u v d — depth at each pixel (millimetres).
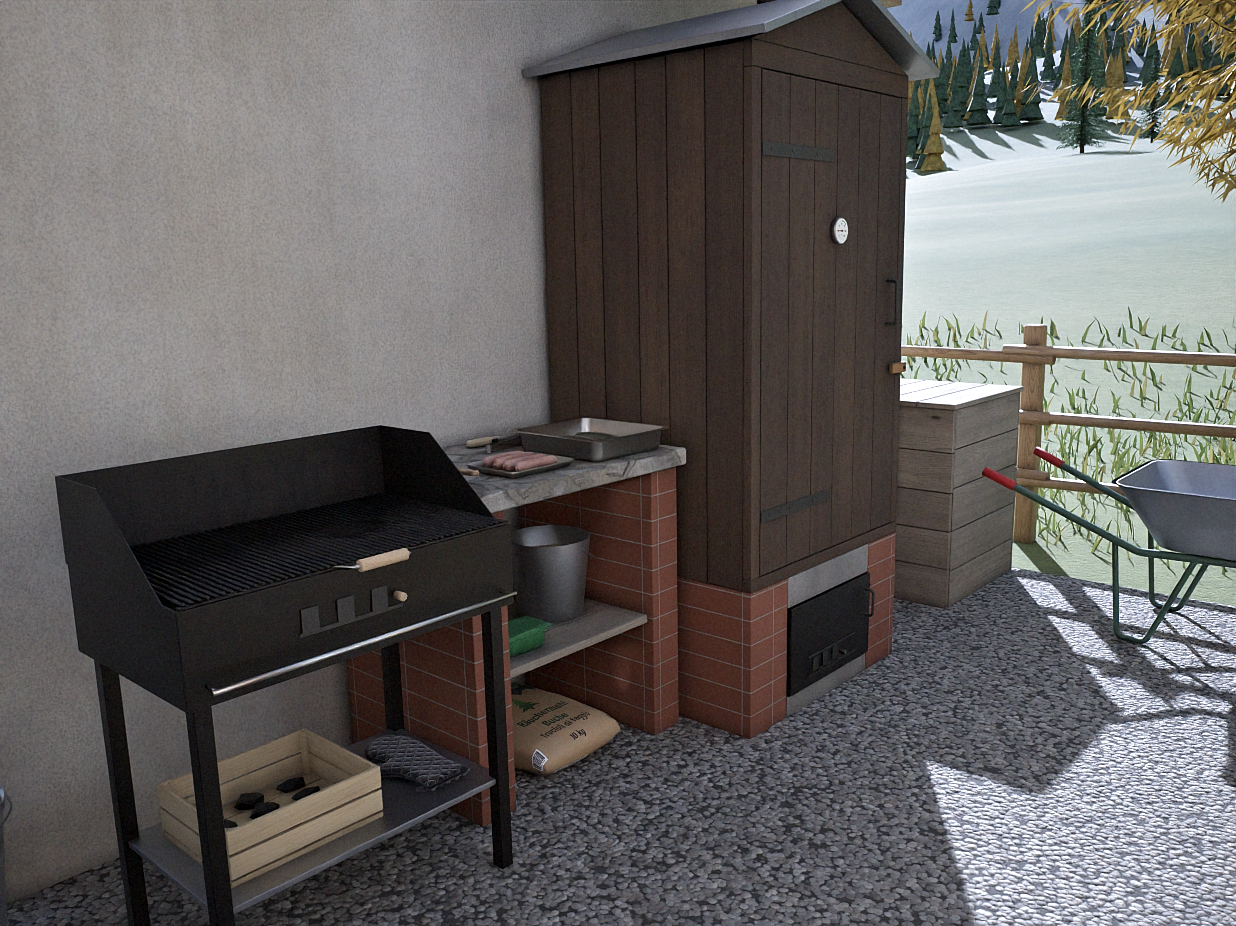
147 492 2218
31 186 2266
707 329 3018
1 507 2294
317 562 2049
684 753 3075
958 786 2845
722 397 3020
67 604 2424
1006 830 2620
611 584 3214
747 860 2519
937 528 4237
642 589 3130
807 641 3314
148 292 2484
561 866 2512
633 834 2646
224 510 2355
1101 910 2288
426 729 2790
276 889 2046
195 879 2074
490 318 3290
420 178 3032
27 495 2332
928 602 4315
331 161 2810
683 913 2319
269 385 2748
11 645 2341
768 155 2883
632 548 3131
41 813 2429
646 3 3660
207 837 1913
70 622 2433
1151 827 2613
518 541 3194
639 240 3135
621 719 3278
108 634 2025
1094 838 2572
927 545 4278
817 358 3191
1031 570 4757
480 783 2442
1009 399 4521
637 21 3636
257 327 2704
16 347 2281
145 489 2214
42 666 2396
